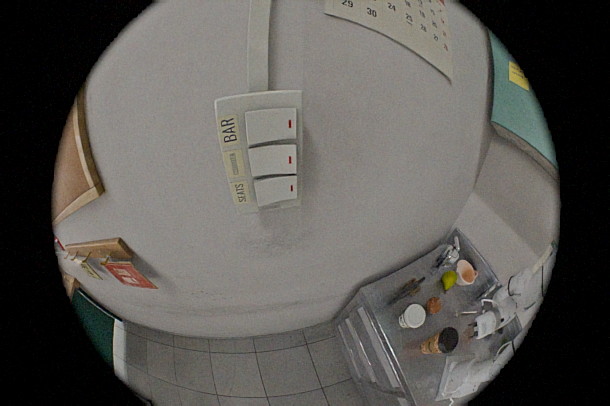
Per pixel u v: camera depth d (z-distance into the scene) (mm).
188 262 229
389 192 257
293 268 318
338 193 226
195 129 121
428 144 214
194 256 224
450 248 422
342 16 75
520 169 161
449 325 274
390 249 413
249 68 95
